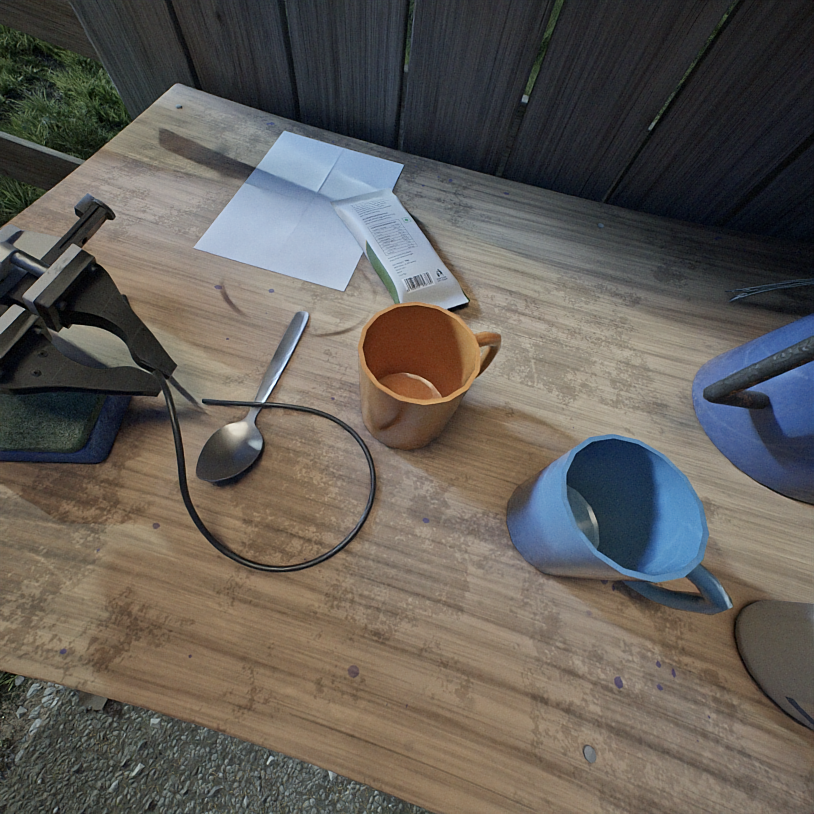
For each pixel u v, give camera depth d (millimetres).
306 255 375
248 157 439
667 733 225
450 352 266
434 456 290
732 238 445
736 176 427
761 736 230
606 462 239
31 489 254
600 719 224
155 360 238
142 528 249
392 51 412
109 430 266
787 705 227
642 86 384
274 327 332
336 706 215
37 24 778
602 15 354
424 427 246
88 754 833
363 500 270
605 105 401
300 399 302
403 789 203
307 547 252
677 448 312
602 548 260
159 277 346
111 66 523
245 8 424
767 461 289
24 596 228
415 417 227
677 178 440
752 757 226
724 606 190
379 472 281
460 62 403
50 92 1860
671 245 433
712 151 413
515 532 255
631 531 239
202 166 423
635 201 469
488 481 285
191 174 415
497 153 463
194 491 262
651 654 242
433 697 221
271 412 295
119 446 272
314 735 209
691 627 252
